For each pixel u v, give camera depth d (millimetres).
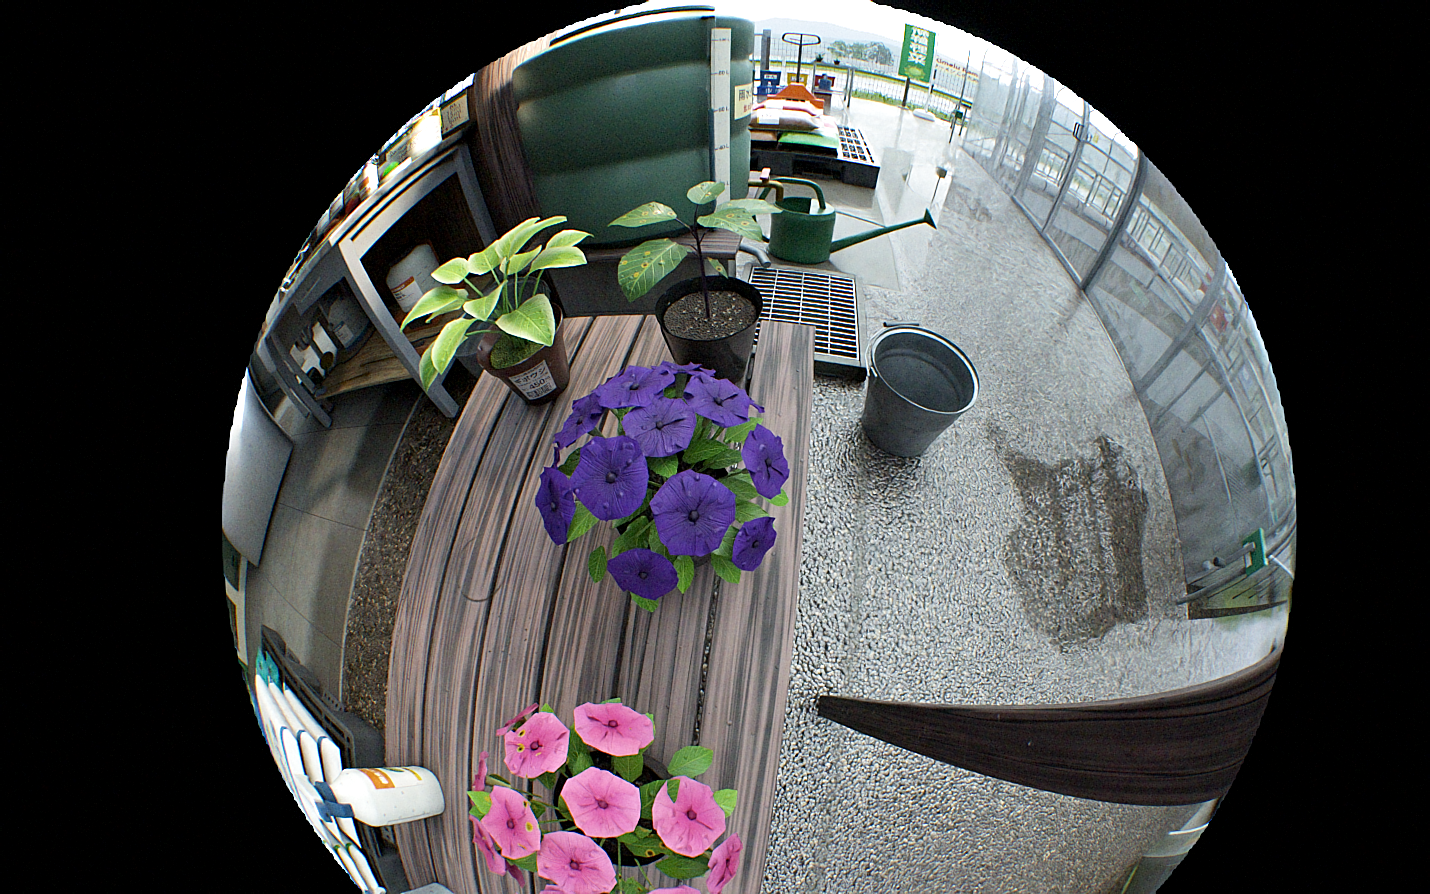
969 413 1069
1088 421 1105
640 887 214
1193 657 795
